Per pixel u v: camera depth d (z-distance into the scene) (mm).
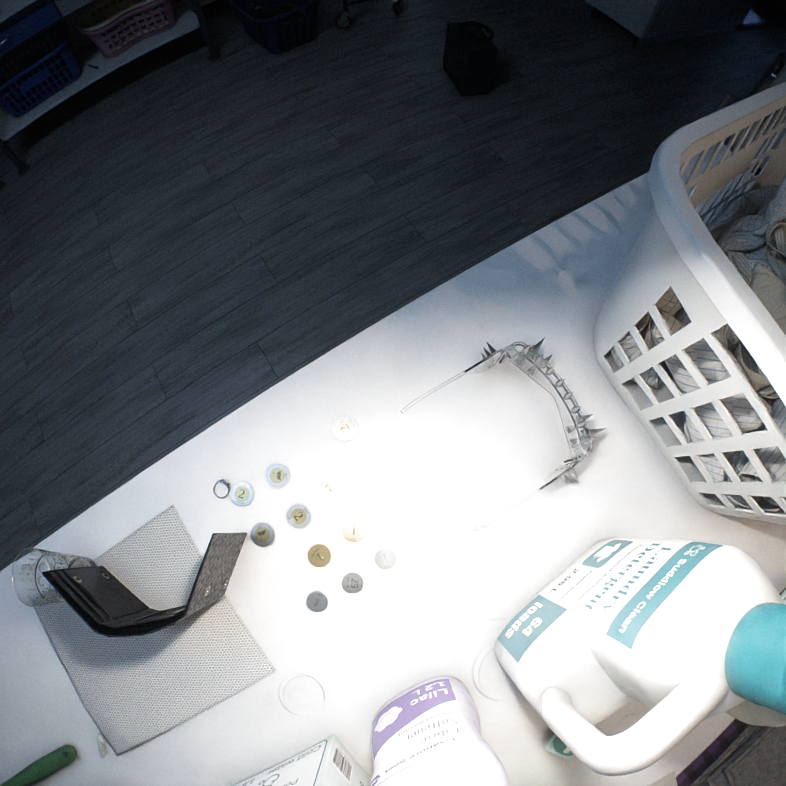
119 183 1871
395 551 448
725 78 2302
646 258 336
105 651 400
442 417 490
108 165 1913
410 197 1827
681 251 250
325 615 427
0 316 1657
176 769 364
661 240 302
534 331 521
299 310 1664
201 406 1551
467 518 459
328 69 2107
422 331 519
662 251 303
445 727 294
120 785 350
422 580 440
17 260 1748
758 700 163
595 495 466
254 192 1833
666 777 361
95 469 1471
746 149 393
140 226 1787
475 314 526
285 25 2057
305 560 443
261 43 2166
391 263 1727
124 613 364
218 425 483
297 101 2021
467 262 1735
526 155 1923
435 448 480
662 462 477
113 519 448
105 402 1547
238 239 1758
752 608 199
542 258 552
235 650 411
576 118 2026
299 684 404
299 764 347
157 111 2029
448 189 1844
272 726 388
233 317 1653
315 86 2059
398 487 467
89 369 1585
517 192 1850
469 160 1901
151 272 1714
